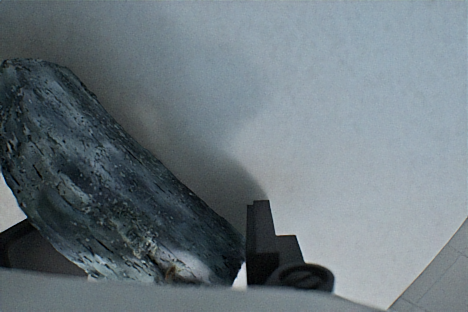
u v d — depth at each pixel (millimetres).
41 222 78
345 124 96
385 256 106
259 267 63
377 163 98
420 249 103
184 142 107
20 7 103
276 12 91
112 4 98
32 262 78
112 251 77
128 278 80
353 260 108
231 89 99
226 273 89
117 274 80
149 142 109
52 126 77
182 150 108
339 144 98
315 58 93
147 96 105
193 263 85
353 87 93
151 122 107
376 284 110
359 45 89
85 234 76
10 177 77
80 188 76
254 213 87
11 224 133
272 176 105
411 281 107
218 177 108
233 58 97
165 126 106
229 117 102
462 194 95
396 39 87
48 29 104
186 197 104
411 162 96
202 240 93
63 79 96
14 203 129
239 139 103
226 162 106
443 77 87
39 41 106
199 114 103
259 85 98
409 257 105
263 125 101
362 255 107
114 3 98
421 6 82
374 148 97
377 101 93
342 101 95
